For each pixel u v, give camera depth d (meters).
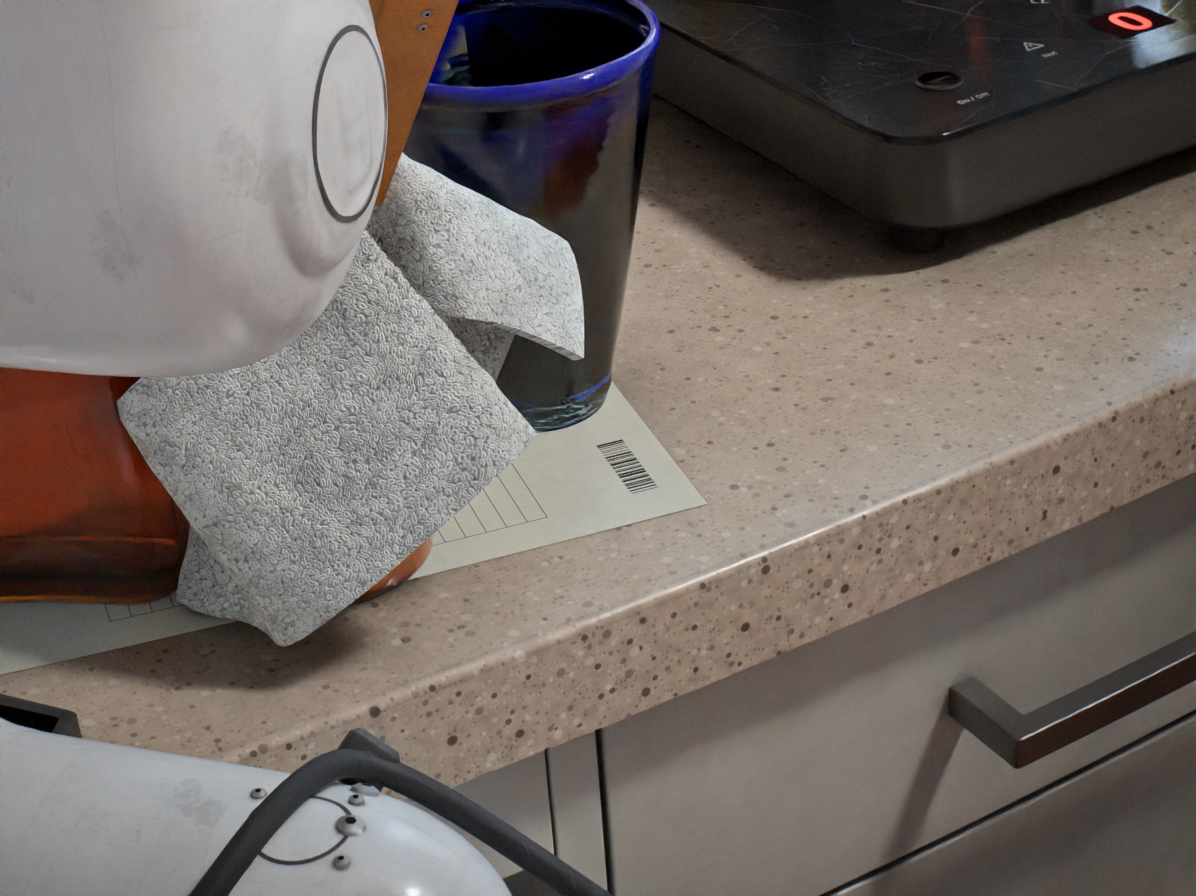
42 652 0.722
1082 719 0.796
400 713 0.689
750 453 0.787
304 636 0.684
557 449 0.803
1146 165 0.954
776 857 0.807
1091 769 0.873
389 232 0.683
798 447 0.787
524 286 0.685
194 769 0.478
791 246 0.923
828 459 0.778
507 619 0.715
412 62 0.637
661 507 0.763
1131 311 0.844
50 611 0.743
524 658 0.703
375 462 0.671
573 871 0.470
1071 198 0.934
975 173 0.871
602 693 0.721
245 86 0.333
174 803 0.464
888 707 0.807
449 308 0.676
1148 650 0.863
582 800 0.757
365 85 0.358
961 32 0.939
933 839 0.842
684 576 0.726
